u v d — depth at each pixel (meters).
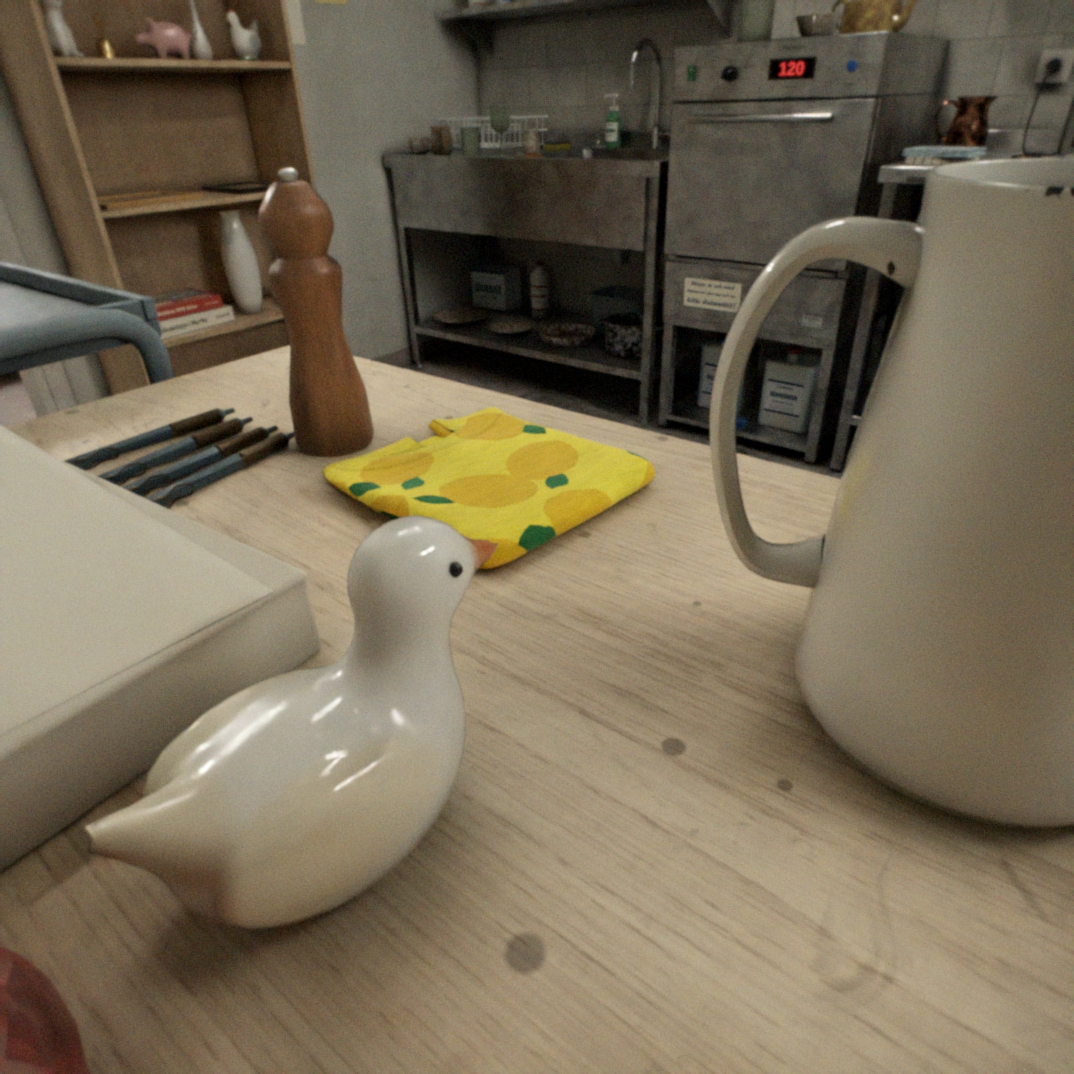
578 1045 0.190
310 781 0.194
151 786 0.208
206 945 0.215
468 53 3.233
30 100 1.976
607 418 2.861
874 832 0.242
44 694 0.244
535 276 3.319
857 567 0.240
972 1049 0.187
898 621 0.227
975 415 0.195
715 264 2.361
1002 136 2.242
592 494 0.420
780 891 0.225
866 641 0.240
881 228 0.215
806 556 0.275
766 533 0.409
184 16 2.314
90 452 0.510
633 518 0.428
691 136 2.220
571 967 0.207
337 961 0.210
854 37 1.867
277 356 0.727
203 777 0.196
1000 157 2.090
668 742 0.278
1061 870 0.229
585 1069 0.185
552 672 0.314
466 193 2.845
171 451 0.511
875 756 0.249
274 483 0.480
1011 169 0.235
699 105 2.169
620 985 0.203
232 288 2.507
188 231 2.515
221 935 0.218
